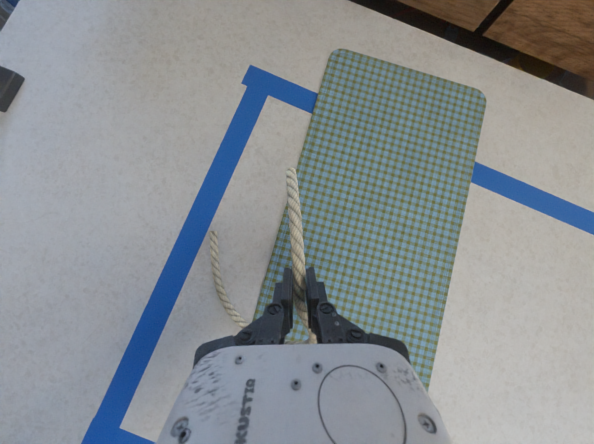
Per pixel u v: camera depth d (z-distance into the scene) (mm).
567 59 337
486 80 314
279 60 302
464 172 296
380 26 314
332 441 58
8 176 271
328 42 308
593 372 283
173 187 279
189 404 70
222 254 274
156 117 286
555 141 310
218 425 63
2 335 254
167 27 299
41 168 274
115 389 254
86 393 253
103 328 260
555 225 299
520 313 285
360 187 287
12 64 284
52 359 254
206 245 274
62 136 279
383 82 303
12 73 271
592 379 282
